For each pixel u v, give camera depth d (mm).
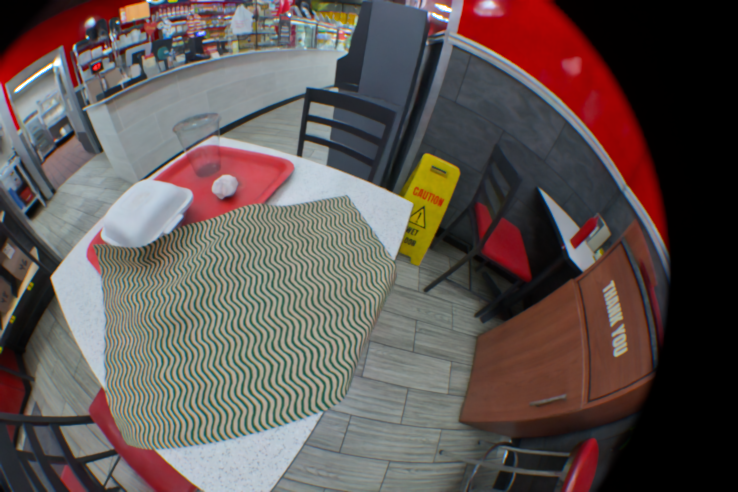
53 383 668
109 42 1077
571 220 574
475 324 1044
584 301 317
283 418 209
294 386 229
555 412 261
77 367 774
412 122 1112
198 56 1267
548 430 347
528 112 467
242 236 320
